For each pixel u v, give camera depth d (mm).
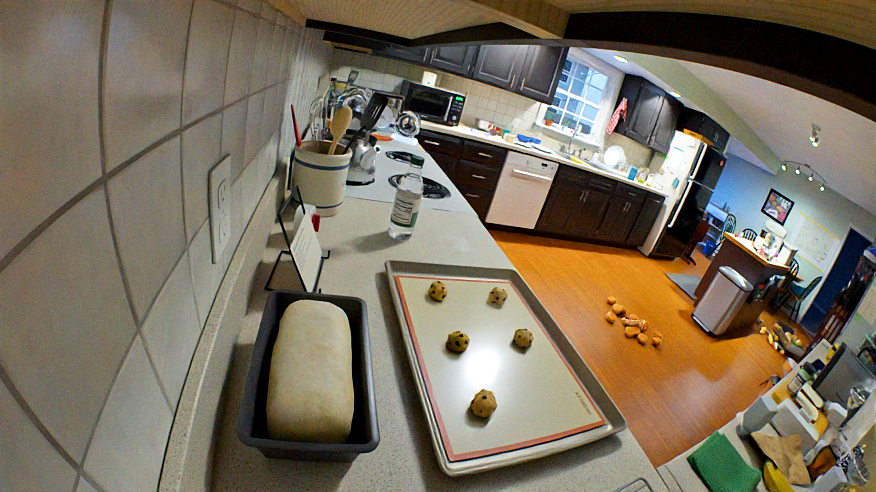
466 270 769
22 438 52
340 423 314
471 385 489
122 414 141
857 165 1736
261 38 393
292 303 443
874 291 1216
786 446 417
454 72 2838
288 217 800
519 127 3573
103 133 120
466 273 770
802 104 1736
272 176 755
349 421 328
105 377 129
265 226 627
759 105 2560
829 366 583
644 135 3637
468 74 2874
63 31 67
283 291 467
